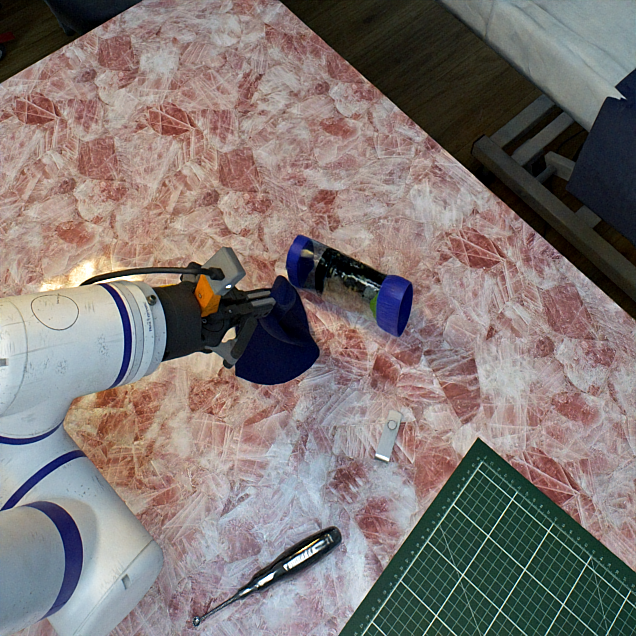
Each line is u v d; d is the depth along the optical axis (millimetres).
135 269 819
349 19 2370
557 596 918
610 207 1513
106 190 1232
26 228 1193
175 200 1222
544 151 1972
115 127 1301
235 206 1217
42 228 1193
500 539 952
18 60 2271
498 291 1139
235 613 909
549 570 933
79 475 752
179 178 1245
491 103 2191
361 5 2403
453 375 1068
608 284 1882
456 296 1134
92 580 688
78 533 691
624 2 1477
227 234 1189
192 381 1062
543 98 2050
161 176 1247
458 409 1042
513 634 897
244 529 959
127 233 1189
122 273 821
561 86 1443
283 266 1159
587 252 1819
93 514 724
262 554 943
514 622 903
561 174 1939
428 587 923
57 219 1202
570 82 1420
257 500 978
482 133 2132
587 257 1830
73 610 681
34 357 711
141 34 1419
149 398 1048
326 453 1010
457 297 1133
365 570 934
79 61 1382
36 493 728
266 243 1181
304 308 1122
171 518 965
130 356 781
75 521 698
